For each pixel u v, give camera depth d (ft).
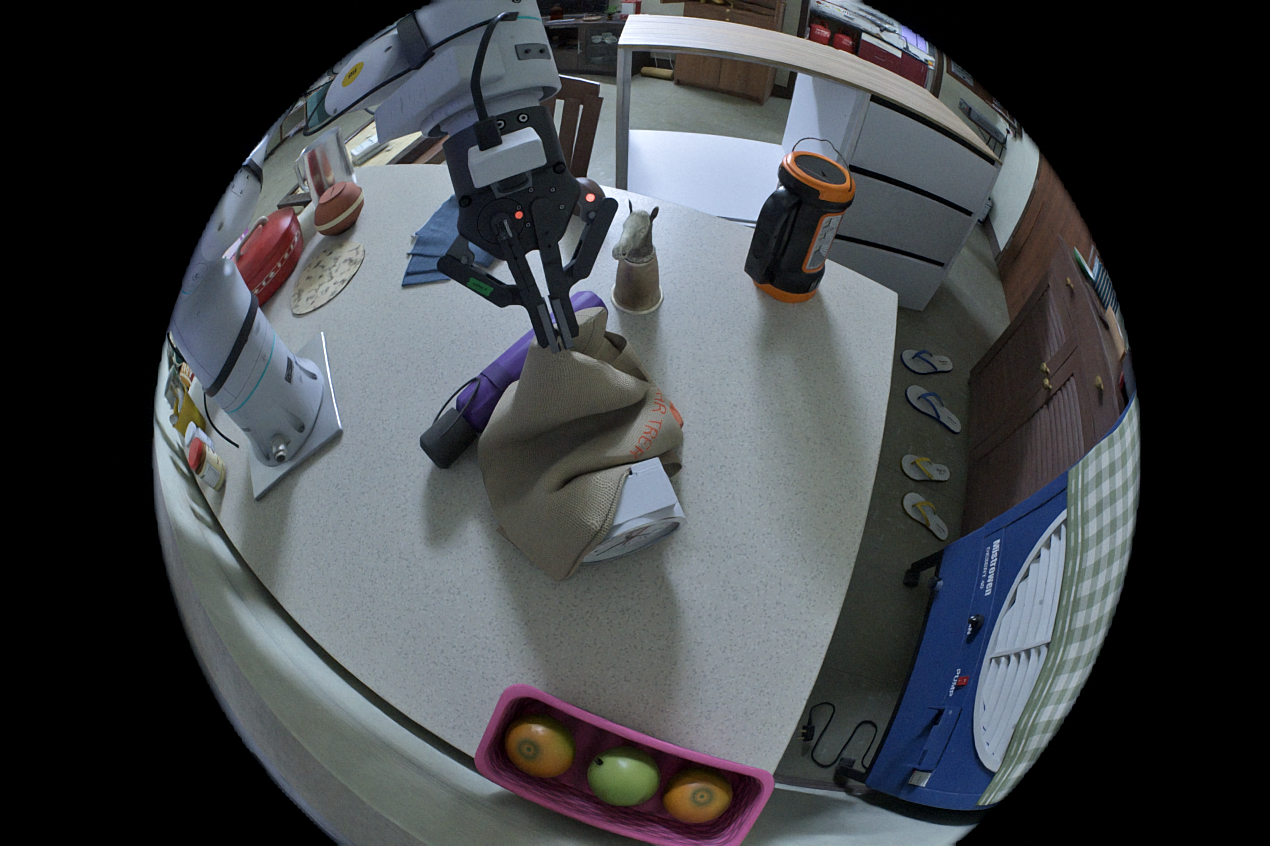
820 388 1.764
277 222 1.694
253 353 1.136
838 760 3.234
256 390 1.217
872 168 3.401
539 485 1.231
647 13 6.485
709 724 1.290
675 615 1.427
